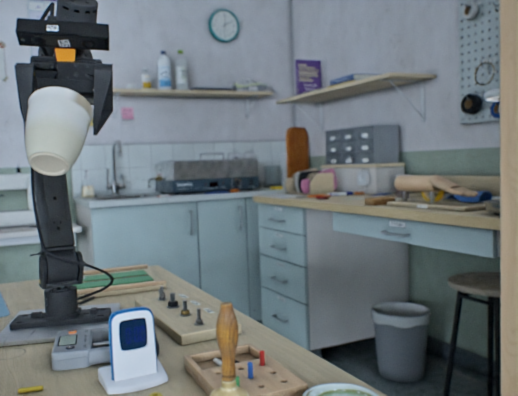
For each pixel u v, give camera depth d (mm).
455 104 2588
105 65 777
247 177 3264
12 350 944
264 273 3073
